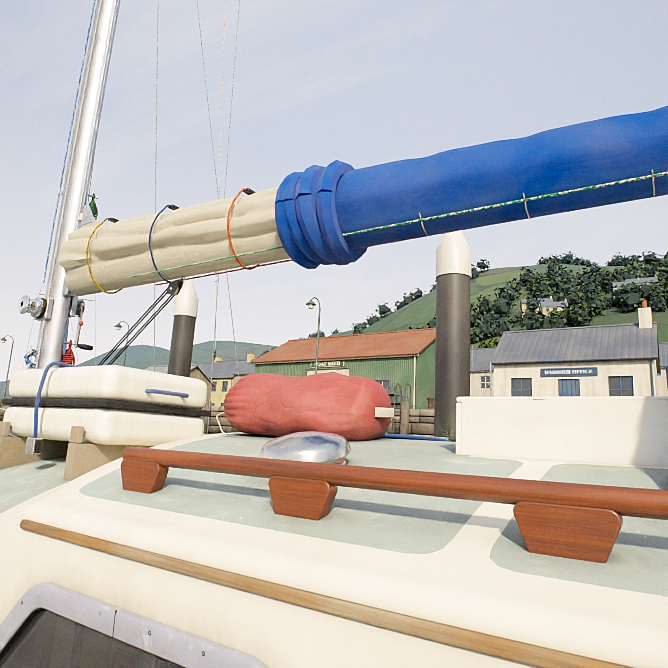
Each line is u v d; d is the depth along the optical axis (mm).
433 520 672
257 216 1871
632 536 573
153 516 792
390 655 502
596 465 878
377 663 505
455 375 5882
